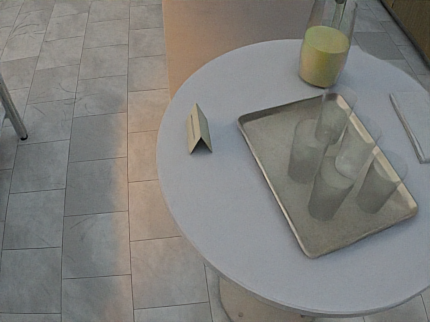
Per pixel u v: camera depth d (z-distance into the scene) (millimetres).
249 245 692
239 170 787
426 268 661
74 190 1821
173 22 1494
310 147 821
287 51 1013
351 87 940
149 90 2222
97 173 1882
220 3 1454
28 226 1697
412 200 730
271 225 716
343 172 785
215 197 749
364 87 942
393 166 800
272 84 935
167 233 1707
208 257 678
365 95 925
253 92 917
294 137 836
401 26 2705
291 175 778
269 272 662
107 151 1962
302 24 1579
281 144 824
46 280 1550
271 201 746
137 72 2312
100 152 1957
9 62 2386
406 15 2500
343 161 801
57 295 1515
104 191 1823
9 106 1787
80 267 1596
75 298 1513
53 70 2326
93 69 2328
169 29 1517
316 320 1485
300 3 1494
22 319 1436
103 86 2239
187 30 1534
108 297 1525
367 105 905
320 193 755
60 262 1604
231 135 839
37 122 2071
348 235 702
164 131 842
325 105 895
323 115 876
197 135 780
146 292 1546
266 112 862
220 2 1450
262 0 1465
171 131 842
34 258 1606
